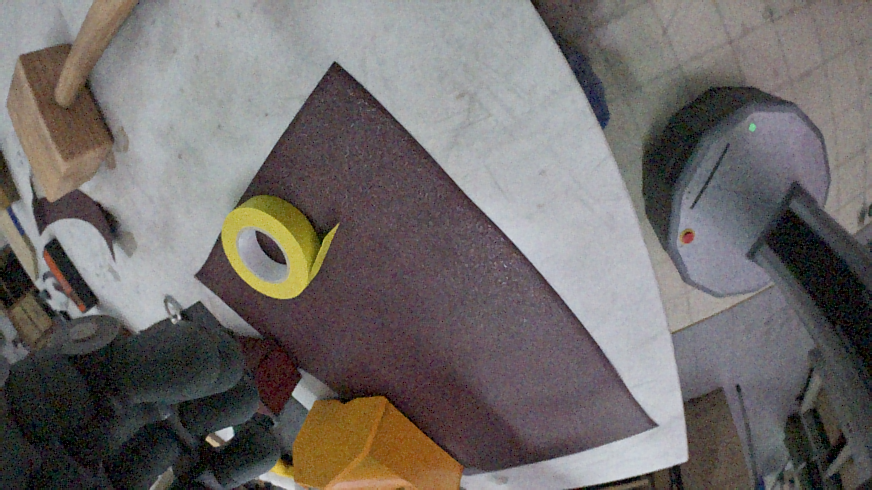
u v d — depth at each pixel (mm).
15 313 2028
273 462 88
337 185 190
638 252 166
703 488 945
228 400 81
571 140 147
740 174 583
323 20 143
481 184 170
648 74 748
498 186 169
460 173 170
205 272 268
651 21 670
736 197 612
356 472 240
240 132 187
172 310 328
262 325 285
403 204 186
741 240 658
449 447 327
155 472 64
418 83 151
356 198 192
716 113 586
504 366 237
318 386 319
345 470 235
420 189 179
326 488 227
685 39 660
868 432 165
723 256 696
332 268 225
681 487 1352
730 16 571
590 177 154
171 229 253
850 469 487
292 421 391
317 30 147
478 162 165
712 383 1251
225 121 185
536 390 243
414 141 166
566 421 260
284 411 376
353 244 210
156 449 66
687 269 747
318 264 210
